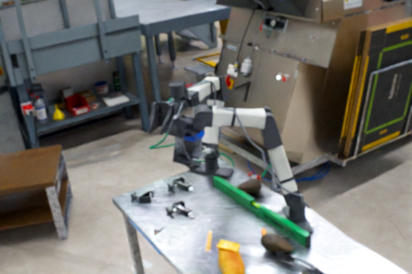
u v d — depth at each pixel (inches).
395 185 141.26
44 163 136.68
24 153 144.28
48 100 193.08
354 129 131.39
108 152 181.55
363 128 133.50
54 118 179.60
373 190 140.17
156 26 184.05
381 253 114.64
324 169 154.30
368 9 133.24
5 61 160.20
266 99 135.02
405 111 141.21
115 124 206.00
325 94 134.15
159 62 285.98
